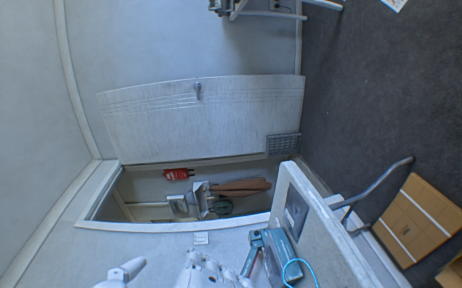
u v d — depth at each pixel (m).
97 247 0.744
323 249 0.290
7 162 0.552
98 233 0.839
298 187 0.421
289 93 1.480
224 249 0.816
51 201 0.885
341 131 1.051
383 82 0.643
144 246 0.809
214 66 1.410
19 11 0.509
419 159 0.470
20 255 0.472
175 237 0.886
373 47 0.650
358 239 0.728
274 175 2.104
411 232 0.438
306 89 1.453
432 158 0.403
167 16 1.150
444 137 0.347
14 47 0.551
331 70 1.062
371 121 0.770
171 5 1.110
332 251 0.259
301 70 1.481
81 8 0.940
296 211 0.406
